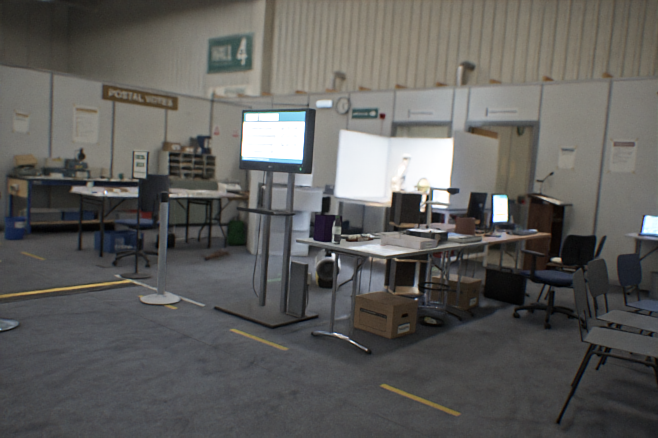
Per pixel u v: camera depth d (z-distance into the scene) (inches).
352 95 392.47
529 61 506.65
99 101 361.80
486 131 351.99
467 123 334.72
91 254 266.54
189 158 409.92
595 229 289.44
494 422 111.53
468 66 532.81
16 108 324.07
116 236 274.58
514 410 118.11
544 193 306.35
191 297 196.29
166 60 883.01
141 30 930.51
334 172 404.87
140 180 221.19
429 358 148.17
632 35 451.45
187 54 845.39
